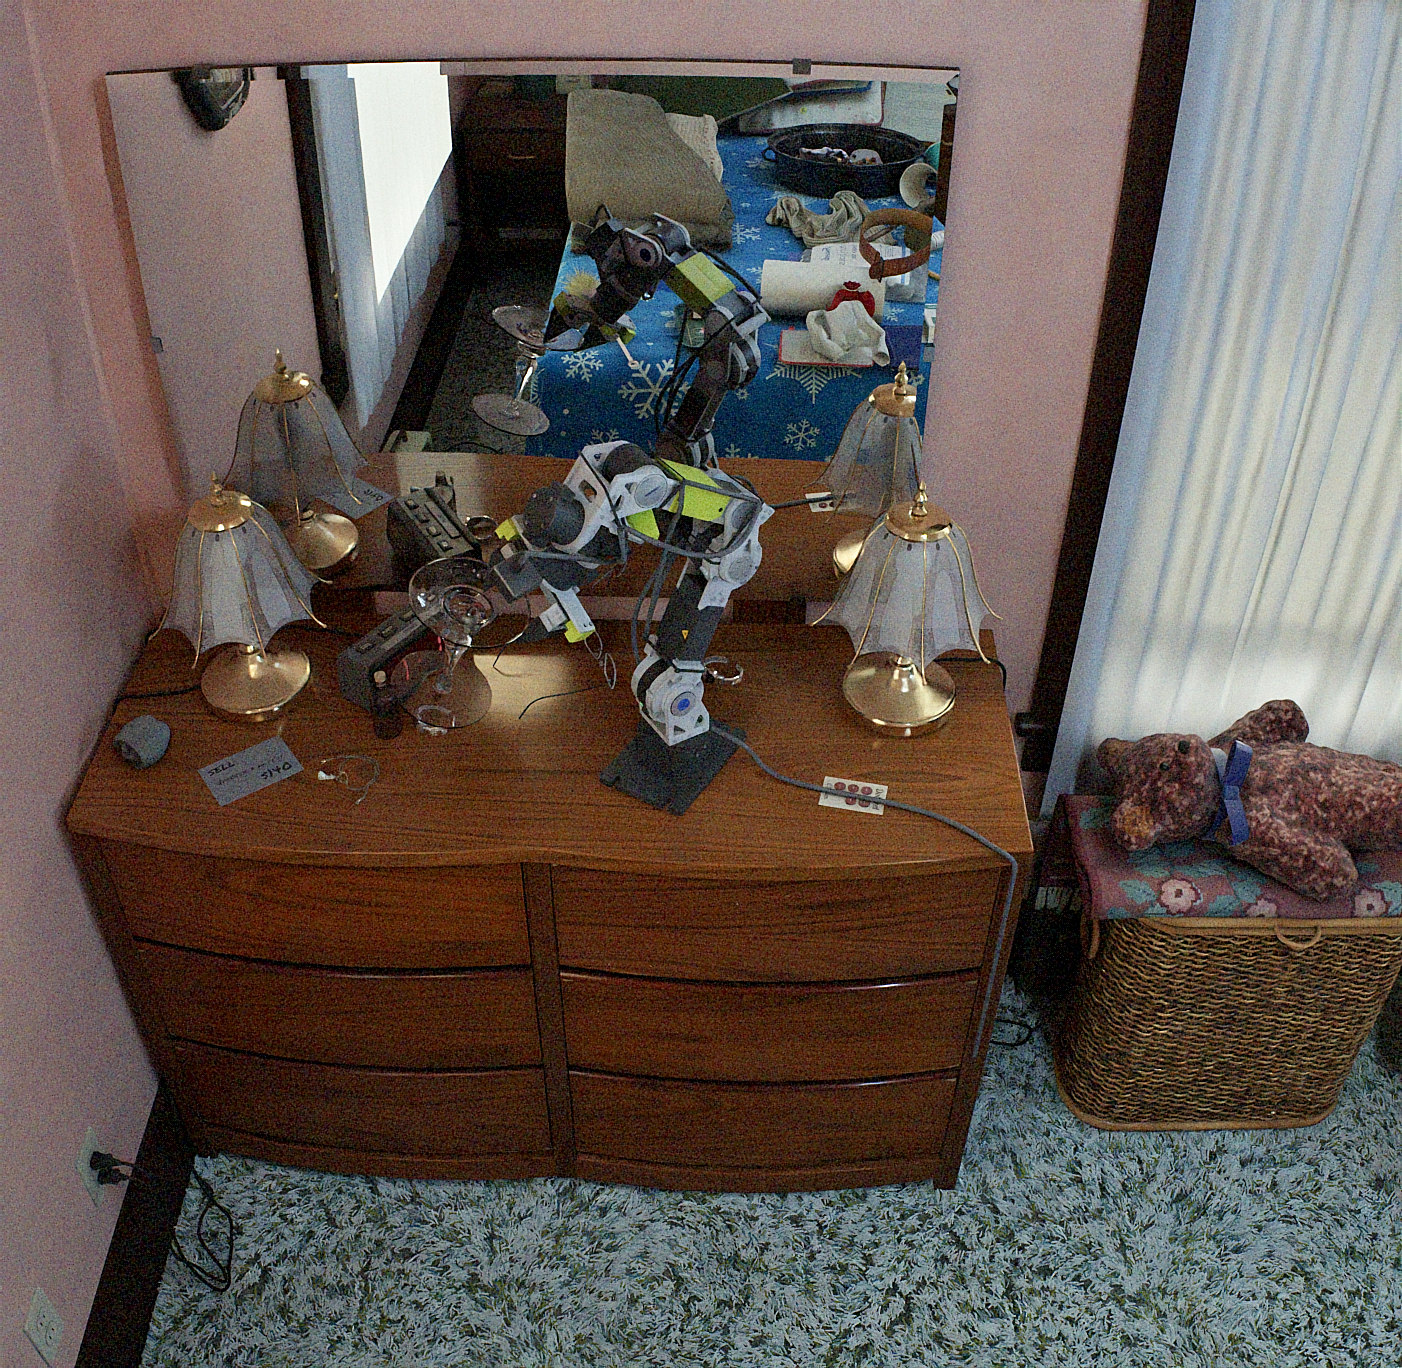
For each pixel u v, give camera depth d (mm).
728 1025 2122
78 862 2046
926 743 2088
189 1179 2436
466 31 1764
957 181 1874
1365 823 2110
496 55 1783
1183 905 2146
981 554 2234
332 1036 2170
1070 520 2167
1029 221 1904
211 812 1962
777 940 2005
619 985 2085
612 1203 2435
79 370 1998
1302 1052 2401
